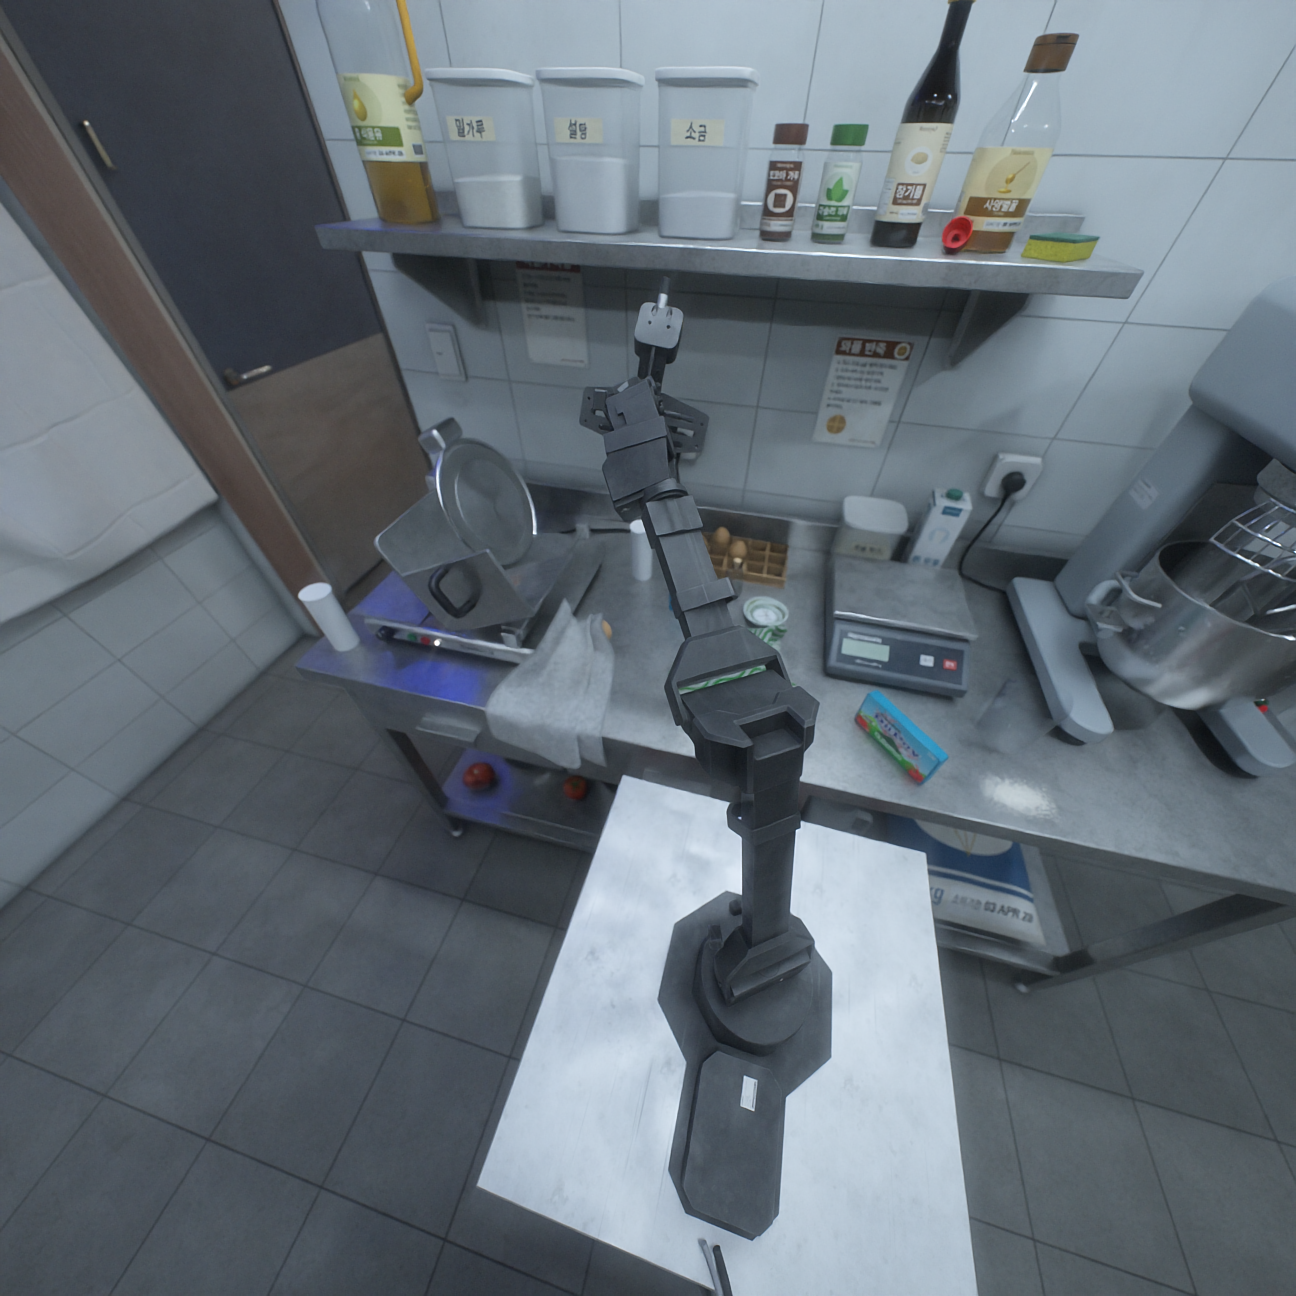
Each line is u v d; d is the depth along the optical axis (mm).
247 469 1758
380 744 1822
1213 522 800
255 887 1463
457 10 764
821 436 1075
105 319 1323
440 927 1396
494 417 1238
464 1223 1012
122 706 1604
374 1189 1043
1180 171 702
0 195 1148
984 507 1098
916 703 894
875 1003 583
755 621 1010
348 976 1310
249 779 1712
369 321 2262
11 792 1386
